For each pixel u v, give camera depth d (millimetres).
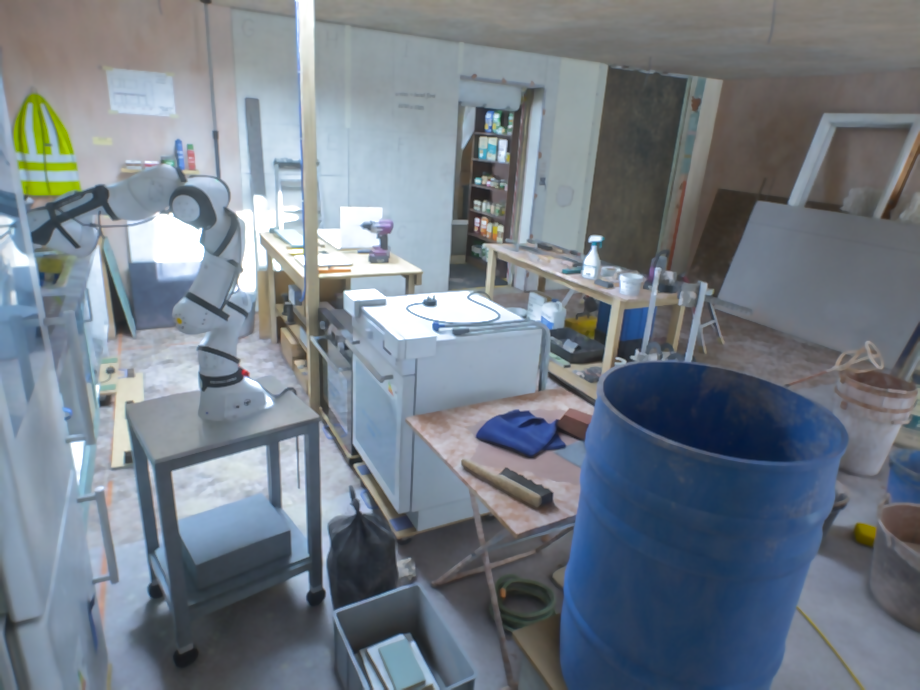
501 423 1938
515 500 1591
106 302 4290
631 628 1142
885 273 5031
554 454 1834
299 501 2671
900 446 3578
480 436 1884
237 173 4756
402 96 5172
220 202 1583
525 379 2370
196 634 1954
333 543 1960
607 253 6925
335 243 3962
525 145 6210
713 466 982
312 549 2001
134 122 4321
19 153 4045
